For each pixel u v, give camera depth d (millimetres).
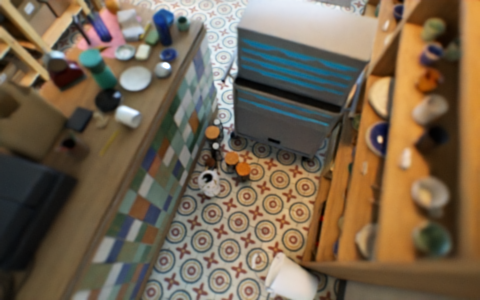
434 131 890
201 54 1556
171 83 1314
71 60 1274
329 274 1723
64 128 1210
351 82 1301
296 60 1299
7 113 1063
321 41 1197
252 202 2006
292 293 1610
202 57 1591
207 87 1841
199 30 1457
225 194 2028
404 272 687
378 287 1290
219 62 2519
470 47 655
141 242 1497
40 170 949
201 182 1763
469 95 600
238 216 1965
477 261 448
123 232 1250
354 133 1734
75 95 1279
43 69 2332
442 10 1072
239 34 1266
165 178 1570
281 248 1881
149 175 1360
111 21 1464
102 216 1062
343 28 1229
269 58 1341
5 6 1909
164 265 1834
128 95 1281
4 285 958
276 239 1904
